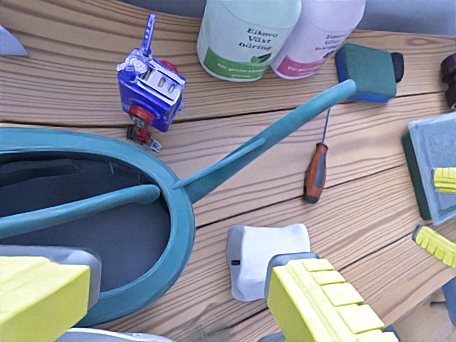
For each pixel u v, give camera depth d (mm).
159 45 355
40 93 305
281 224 417
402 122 578
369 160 521
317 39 367
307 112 290
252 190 399
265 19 303
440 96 655
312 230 443
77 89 315
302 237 359
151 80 274
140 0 422
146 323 320
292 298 94
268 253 334
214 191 372
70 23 322
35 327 74
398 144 566
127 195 180
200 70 377
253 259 322
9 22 308
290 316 94
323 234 453
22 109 300
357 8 352
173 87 286
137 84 268
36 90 305
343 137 494
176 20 368
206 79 380
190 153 361
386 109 557
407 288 542
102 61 327
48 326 77
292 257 111
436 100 646
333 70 496
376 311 496
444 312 1630
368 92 495
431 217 555
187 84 366
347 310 93
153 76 276
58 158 259
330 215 464
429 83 637
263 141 295
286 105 440
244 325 376
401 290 533
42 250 82
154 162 239
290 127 292
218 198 374
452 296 1373
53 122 305
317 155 440
